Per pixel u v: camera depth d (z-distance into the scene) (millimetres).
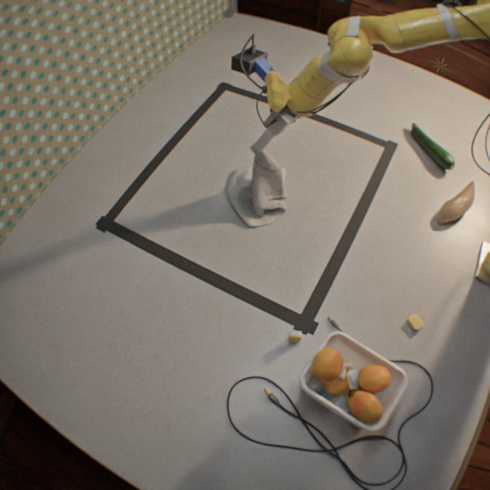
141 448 784
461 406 813
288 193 1101
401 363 871
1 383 1507
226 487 746
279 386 849
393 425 803
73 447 1417
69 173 1151
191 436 800
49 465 1365
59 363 871
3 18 649
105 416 816
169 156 1172
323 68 668
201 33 1496
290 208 1077
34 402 821
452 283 966
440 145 1199
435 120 1258
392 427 801
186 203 1088
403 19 577
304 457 777
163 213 1073
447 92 1341
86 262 1002
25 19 730
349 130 1221
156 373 867
